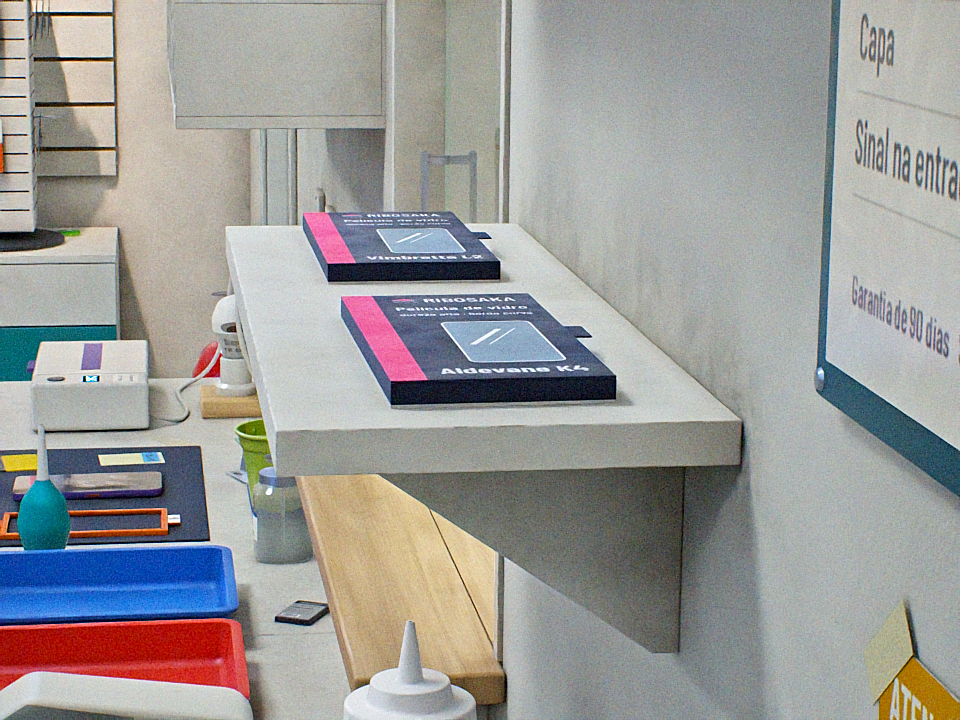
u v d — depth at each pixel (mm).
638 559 968
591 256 1160
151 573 2096
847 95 698
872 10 672
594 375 888
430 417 861
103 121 5054
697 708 949
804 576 788
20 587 2079
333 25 2129
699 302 932
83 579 2088
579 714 1217
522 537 959
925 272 630
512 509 955
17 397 2906
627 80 1065
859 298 690
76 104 5051
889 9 657
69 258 4704
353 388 911
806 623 787
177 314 5184
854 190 693
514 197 1402
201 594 2078
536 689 1354
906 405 648
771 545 830
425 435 846
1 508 2366
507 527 957
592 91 1149
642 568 969
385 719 1146
